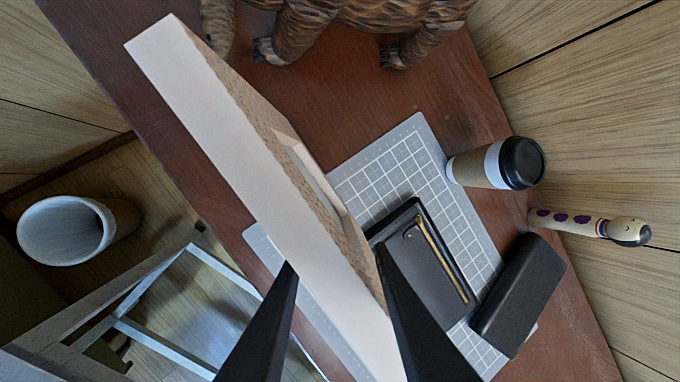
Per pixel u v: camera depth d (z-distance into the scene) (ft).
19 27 1.458
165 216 3.592
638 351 1.498
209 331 3.814
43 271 3.225
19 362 1.076
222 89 0.262
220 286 3.835
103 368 1.279
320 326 1.039
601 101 0.972
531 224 1.347
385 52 1.047
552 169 1.304
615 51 0.862
